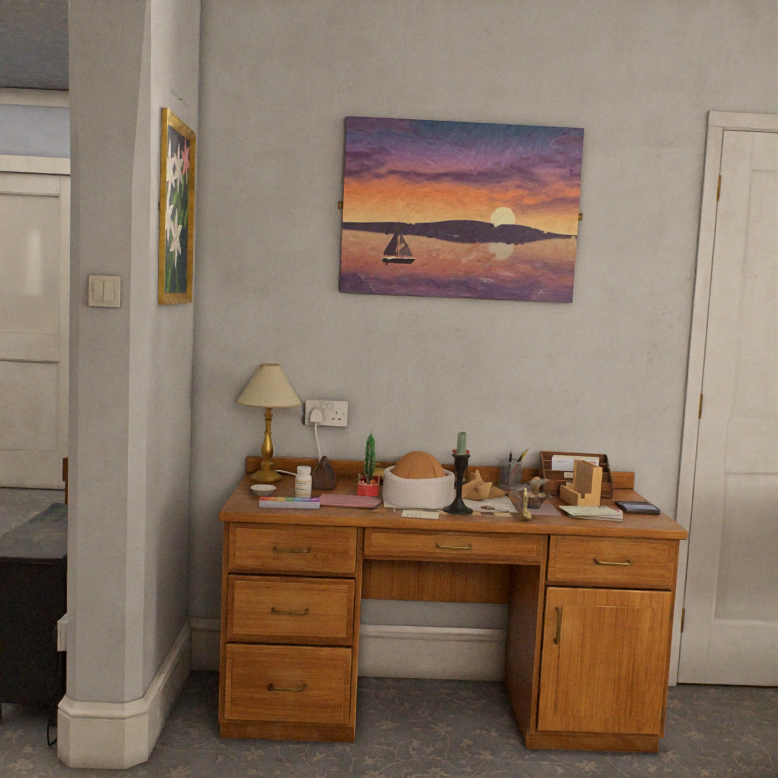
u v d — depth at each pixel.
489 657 3.353
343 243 3.174
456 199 3.165
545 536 2.754
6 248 5.876
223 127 3.147
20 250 5.879
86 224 2.488
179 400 3.028
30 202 5.848
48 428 6.006
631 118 3.172
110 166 2.472
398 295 3.223
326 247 3.199
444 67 3.140
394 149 3.142
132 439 2.564
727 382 3.283
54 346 5.936
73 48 2.437
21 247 5.877
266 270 3.204
